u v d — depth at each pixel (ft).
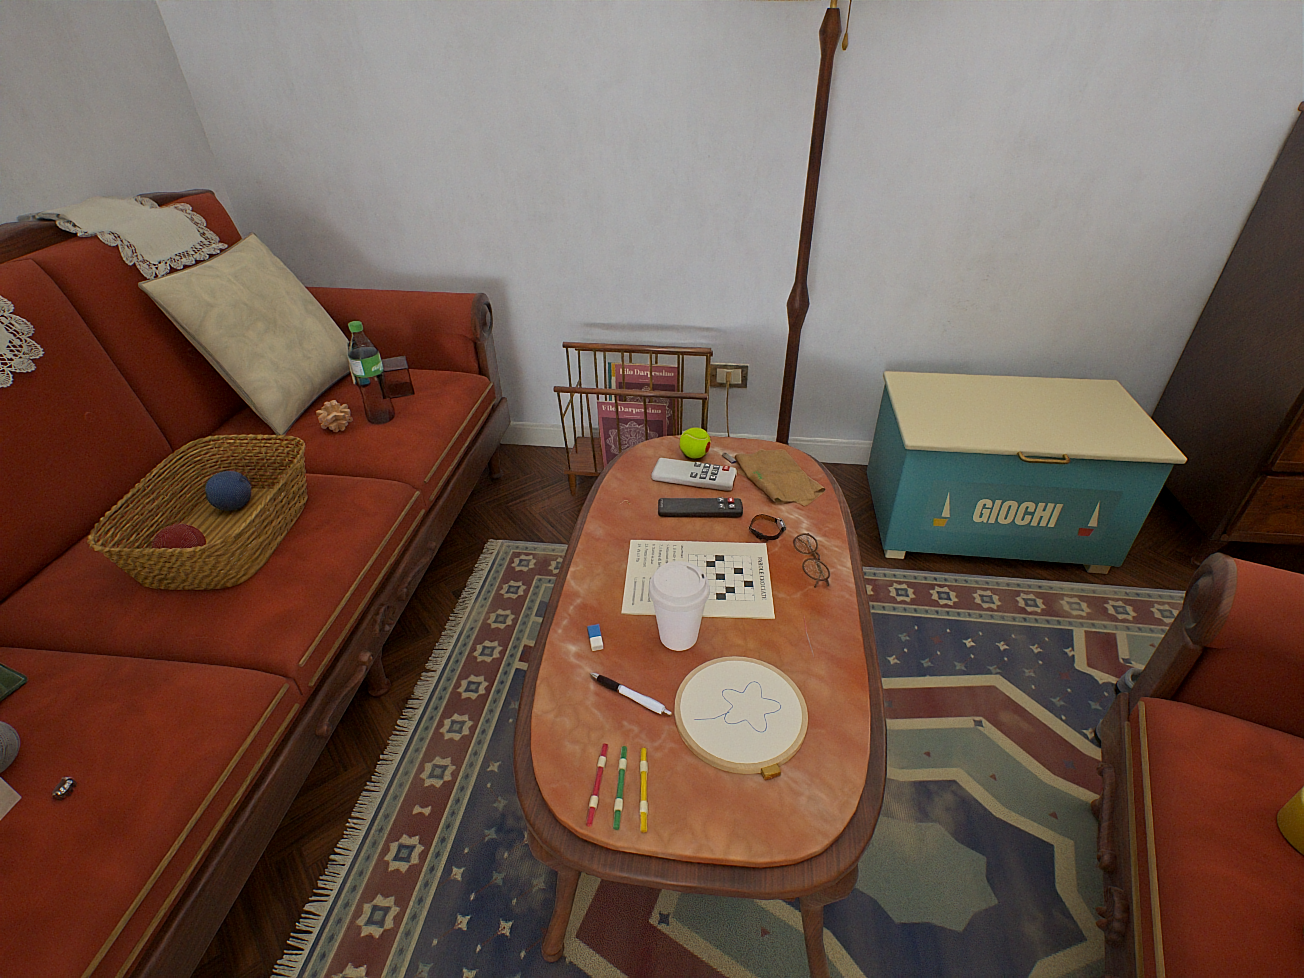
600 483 4.834
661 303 6.801
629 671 3.436
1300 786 2.990
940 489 5.770
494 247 6.683
